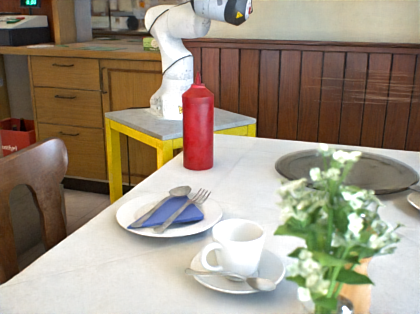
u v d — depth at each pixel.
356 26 2.028
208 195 0.963
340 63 2.075
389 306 0.652
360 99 2.090
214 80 2.279
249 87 2.234
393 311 0.641
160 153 1.510
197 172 1.174
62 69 2.784
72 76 2.776
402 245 0.818
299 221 0.394
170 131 1.532
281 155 1.312
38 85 2.869
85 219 2.663
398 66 2.004
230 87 2.263
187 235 0.853
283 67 2.157
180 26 1.585
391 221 0.912
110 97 2.728
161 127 1.581
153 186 1.082
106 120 1.794
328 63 2.091
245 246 0.662
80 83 2.772
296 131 2.229
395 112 2.059
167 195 0.980
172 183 1.100
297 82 2.156
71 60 2.748
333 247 0.430
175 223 0.879
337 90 2.111
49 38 3.186
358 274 0.412
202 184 1.096
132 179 2.846
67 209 2.792
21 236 2.270
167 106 1.682
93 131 2.837
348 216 0.386
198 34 1.587
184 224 0.875
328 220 0.407
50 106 2.884
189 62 1.661
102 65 2.693
